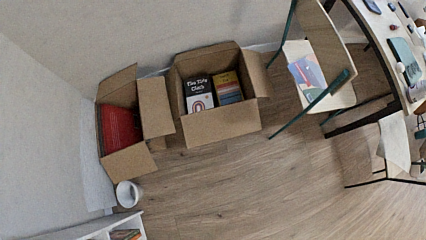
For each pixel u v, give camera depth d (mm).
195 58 893
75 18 451
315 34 445
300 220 959
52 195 486
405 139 617
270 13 862
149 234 945
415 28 492
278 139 1090
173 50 969
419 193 883
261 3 776
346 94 684
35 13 270
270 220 969
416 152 1010
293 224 955
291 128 1106
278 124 1114
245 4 767
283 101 1151
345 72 333
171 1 632
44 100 542
